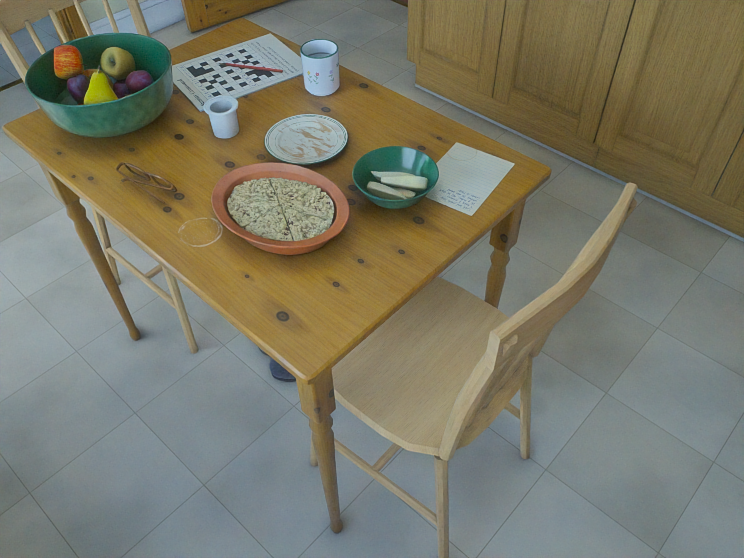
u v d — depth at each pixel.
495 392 1.177
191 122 1.364
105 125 1.228
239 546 1.509
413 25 2.555
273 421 1.729
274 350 0.966
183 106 1.404
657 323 1.941
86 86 1.283
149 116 1.270
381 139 1.318
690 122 1.999
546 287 2.041
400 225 1.146
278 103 1.409
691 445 1.672
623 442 1.679
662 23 1.893
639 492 1.589
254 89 1.440
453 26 2.423
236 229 1.070
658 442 1.679
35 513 1.566
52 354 1.882
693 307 1.981
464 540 1.514
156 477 1.625
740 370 1.826
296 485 1.608
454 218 1.157
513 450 1.667
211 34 1.619
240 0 3.212
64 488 1.608
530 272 2.084
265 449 1.674
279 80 1.465
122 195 1.207
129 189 1.218
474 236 1.128
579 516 1.550
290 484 1.610
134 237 1.134
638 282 2.051
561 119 2.322
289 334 0.986
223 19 3.216
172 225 1.151
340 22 3.233
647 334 1.913
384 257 1.093
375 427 1.221
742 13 1.730
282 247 1.040
